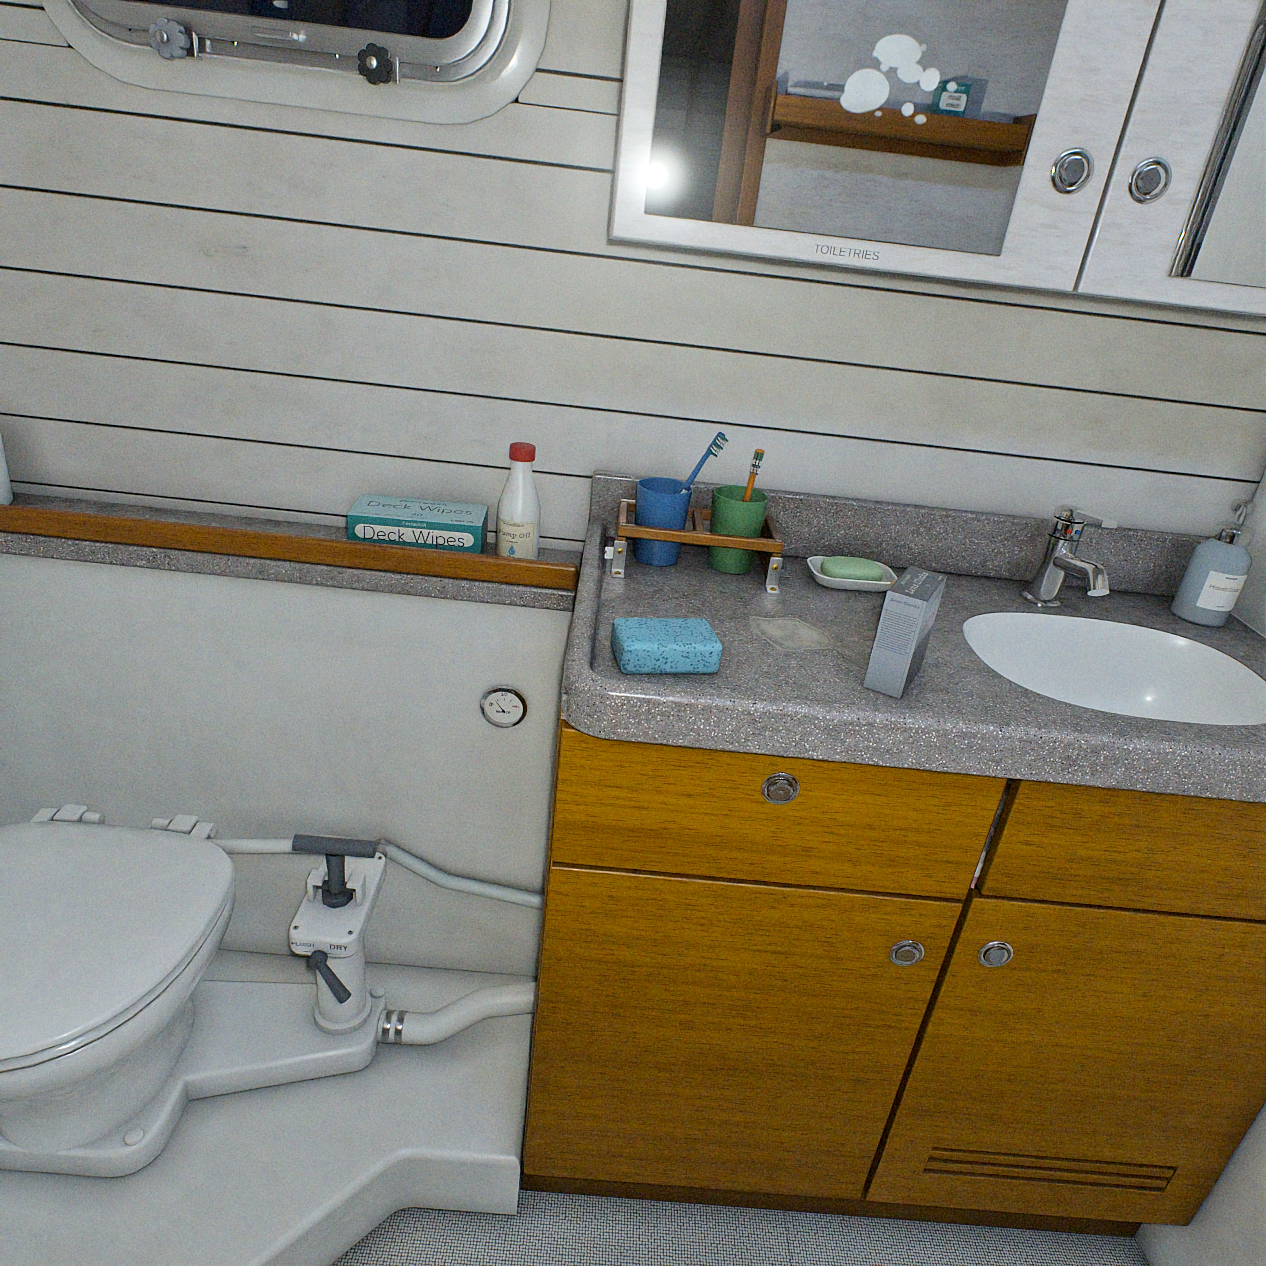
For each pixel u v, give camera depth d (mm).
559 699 1237
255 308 1140
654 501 1130
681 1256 1227
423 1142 1201
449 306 1137
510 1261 1198
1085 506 1243
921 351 1154
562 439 1210
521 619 1184
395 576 1138
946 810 908
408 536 1155
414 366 1170
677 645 897
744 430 1202
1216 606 1177
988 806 905
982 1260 1265
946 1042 1055
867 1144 1137
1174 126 798
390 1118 1226
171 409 1198
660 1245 1237
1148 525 1254
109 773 1300
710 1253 1234
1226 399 1177
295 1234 1086
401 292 1130
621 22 1003
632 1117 1119
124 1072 1076
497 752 1277
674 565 1183
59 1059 933
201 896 1096
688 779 895
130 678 1230
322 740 1271
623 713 838
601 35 1008
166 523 1115
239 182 1077
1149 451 1208
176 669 1223
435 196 1082
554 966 1008
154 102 1042
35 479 1242
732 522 1141
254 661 1216
